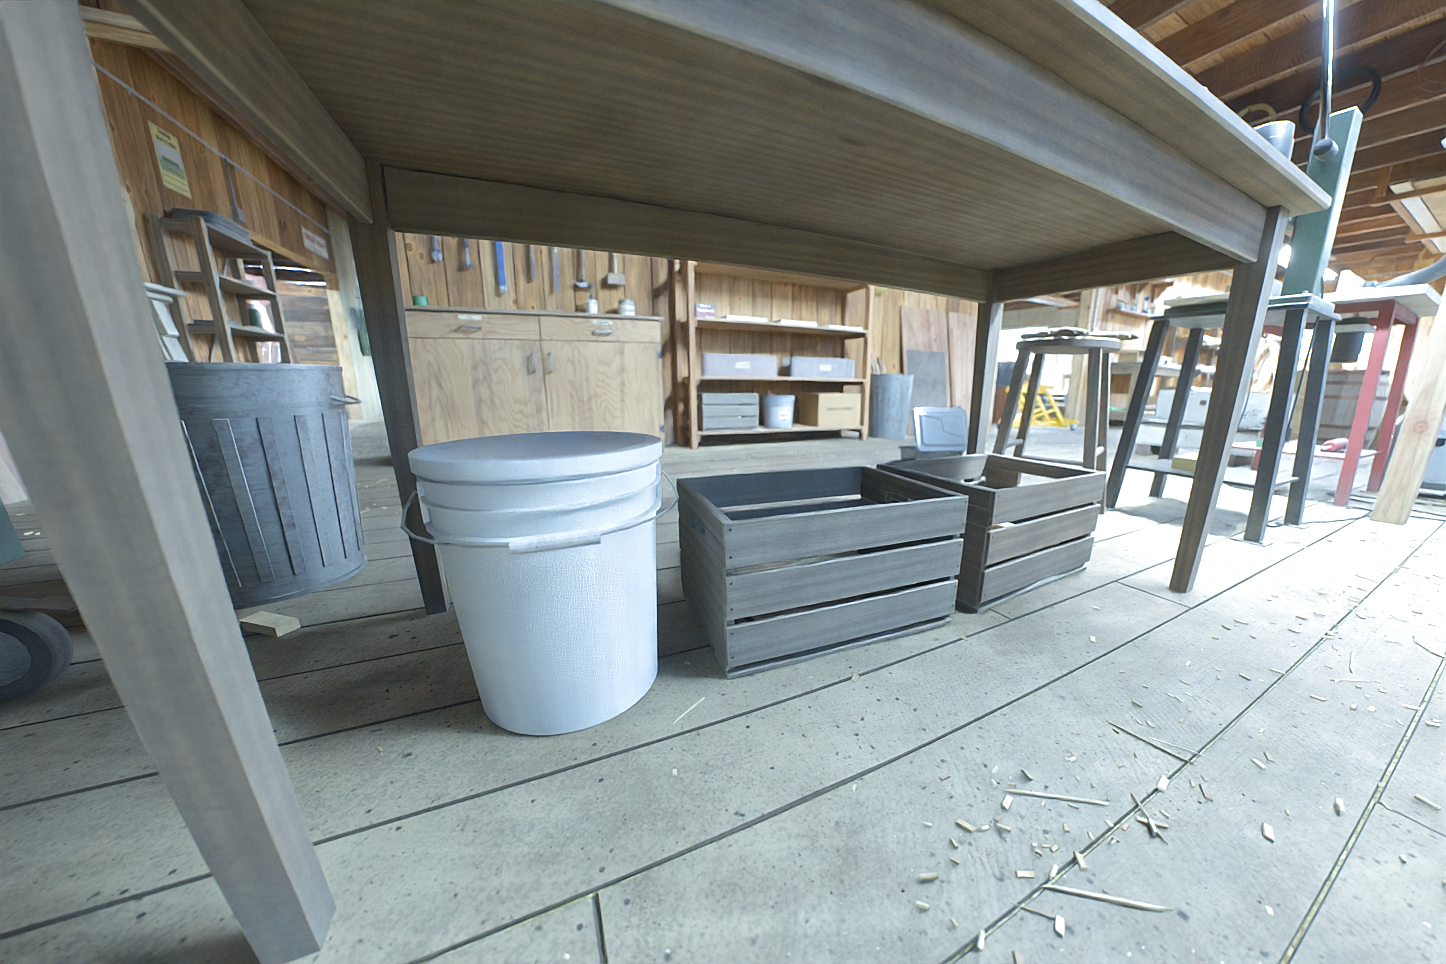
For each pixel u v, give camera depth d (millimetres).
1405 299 1647
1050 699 663
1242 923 364
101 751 516
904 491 962
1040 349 1473
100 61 2500
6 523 598
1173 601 971
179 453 265
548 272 2835
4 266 195
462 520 493
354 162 633
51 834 413
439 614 888
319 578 973
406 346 786
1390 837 431
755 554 672
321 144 528
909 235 1082
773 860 431
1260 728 583
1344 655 756
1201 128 574
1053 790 506
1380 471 2084
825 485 1077
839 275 1136
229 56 358
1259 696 657
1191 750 557
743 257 1016
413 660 734
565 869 416
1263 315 860
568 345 2616
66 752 511
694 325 2955
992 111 459
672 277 3190
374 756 536
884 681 712
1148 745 568
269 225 4236
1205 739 575
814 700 668
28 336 204
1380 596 986
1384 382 3502
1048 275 1222
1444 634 819
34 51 191
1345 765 524
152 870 388
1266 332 2134
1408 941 342
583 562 537
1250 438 2724
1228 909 375
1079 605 958
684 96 551
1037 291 1256
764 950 356
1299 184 711
